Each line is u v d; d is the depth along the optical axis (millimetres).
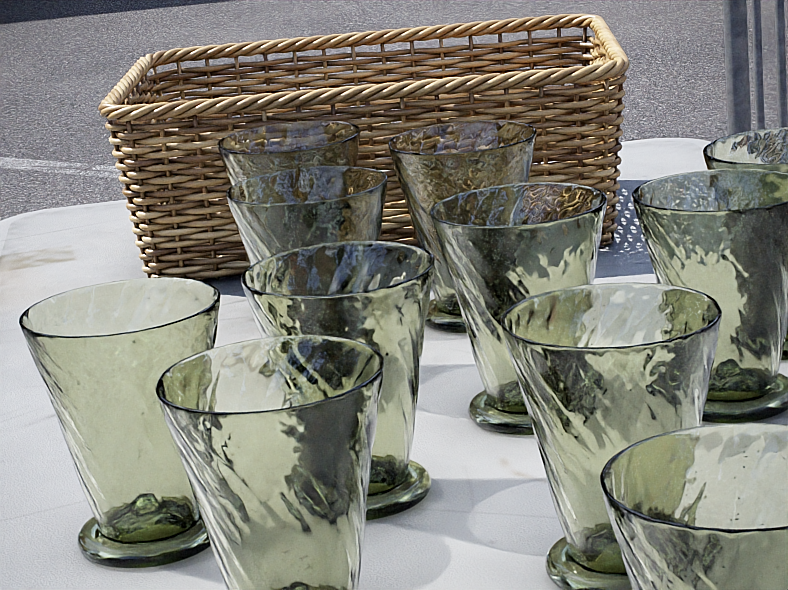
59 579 844
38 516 917
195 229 1278
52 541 886
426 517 873
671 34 6659
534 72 1234
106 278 1331
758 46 2876
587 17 1445
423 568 820
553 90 1240
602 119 1247
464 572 813
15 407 1078
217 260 1284
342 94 1237
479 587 797
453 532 854
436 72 1468
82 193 5043
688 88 5680
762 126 2911
